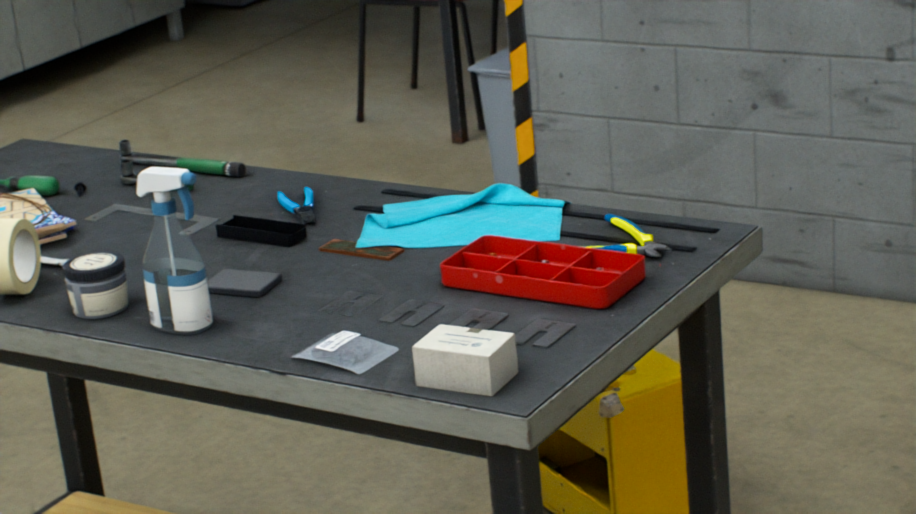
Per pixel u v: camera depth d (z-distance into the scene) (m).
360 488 4.185
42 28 7.203
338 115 6.721
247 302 2.882
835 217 4.847
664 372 3.774
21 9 7.105
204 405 4.645
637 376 3.768
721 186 4.983
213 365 2.700
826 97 4.746
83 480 3.871
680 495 3.824
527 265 2.850
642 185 5.105
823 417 4.297
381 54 7.398
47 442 4.538
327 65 7.324
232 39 7.803
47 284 3.025
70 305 2.935
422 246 3.026
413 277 2.914
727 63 4.852
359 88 6.572
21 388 4.835
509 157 5.725
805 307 4.855
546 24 5.085
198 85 7.227
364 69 6.551
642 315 2.705
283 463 4.327
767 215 4.944
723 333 4.755
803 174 4.851
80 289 2.857
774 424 4.286
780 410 4.346
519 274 2.863
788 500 3.972
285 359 2.678
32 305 2.949
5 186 3.491
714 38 4.847
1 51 7.047
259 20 8.049
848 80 4.701
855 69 4.682
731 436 4.252
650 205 5.114
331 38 7.682
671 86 4.957
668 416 3.755
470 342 2.534
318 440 4.416
